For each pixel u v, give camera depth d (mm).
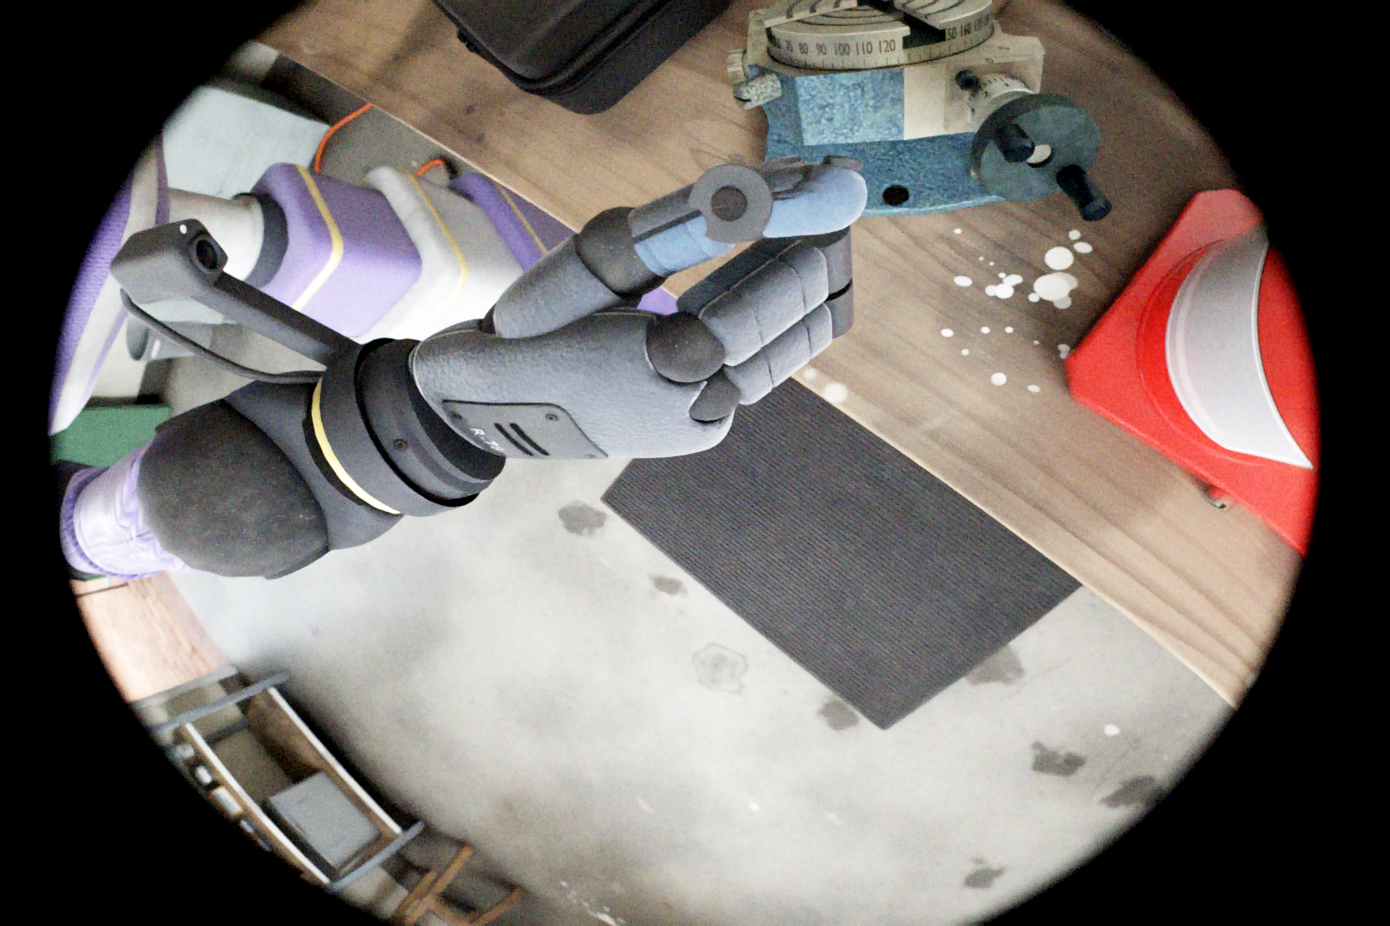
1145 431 197
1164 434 194
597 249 118
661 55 253
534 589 1474
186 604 2326
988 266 226
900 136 178
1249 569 196
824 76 165
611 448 154
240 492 150
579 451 157
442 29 321
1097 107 200
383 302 715
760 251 123
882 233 241
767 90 177
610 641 1400
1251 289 117
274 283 595
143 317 131
